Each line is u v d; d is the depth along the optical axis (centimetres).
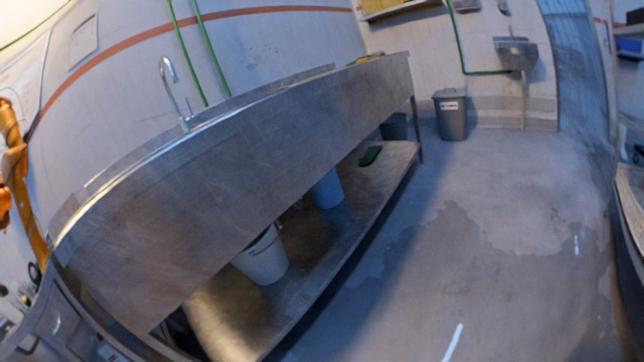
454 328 57.9
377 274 94.8
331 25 171.7
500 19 111.3
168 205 36.7
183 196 39.0
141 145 75.1
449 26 149.4
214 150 43.6
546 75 105.3
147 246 33.1
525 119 144.2
